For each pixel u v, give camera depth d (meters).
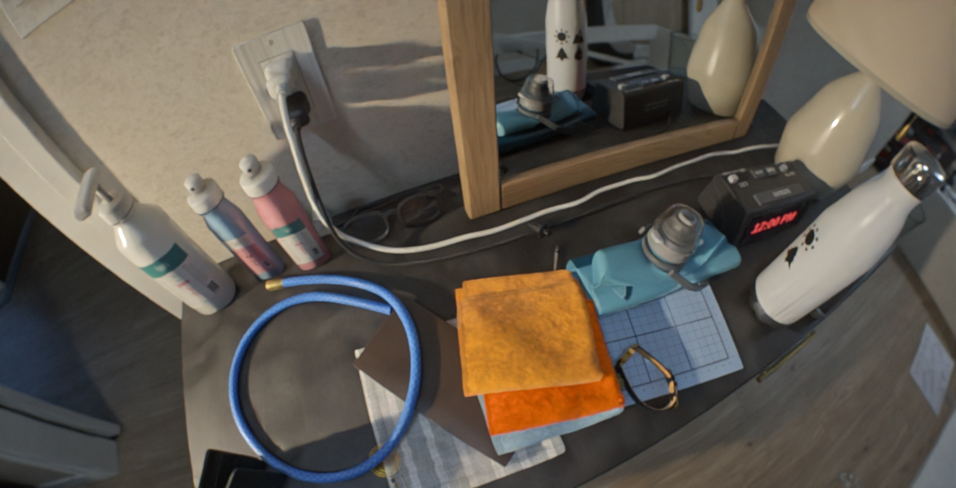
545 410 0.304
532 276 0.404
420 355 0.348
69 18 0.149
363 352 0.355
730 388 0.342
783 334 0.369
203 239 0.408
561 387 0.316
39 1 0.119
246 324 0.381
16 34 0.123
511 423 0.299
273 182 0.299
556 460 0.316
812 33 0.513
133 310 1.266
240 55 0.262
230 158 0.343
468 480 0.308
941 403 0.976
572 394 0.314
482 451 0.311
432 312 0.390
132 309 1.268
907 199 0.184
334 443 0.322
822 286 0.279
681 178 0.486
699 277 0.373
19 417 0.578
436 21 0.323
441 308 0.392
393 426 0.331
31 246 1.476
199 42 0.235
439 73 0.376
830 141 0.387
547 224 0.422
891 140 1.689
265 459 0.302
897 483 0.857
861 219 0.223
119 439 0.988
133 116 0.248
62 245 1.465
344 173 0.436
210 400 0.336
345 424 0.332
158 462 0.968
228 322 0.382
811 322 0.374
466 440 0.315
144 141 0.273
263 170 0.293
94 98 0.211
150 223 0.264
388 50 0.330
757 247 0.429
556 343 0.333
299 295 0.389
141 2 0.180
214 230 0.317
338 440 0.324
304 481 0.302
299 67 0.299
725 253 0.380
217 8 0.222
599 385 0.322
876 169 1.732
